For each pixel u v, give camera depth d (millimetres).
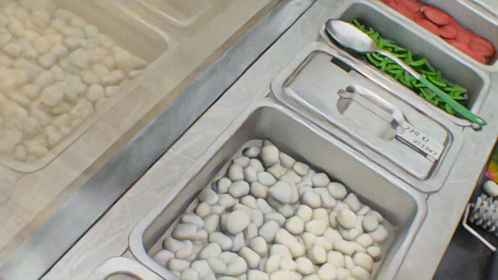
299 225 989
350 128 1066
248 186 1002
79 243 824
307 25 1198
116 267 814
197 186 960
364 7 1288
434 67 1284
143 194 893
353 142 1050
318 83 1109
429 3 1410
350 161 1038
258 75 1087
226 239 934
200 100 1015
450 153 1096
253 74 1086
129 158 916
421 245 969
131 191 890
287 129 1060
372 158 1040
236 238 942
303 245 979
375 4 1289
